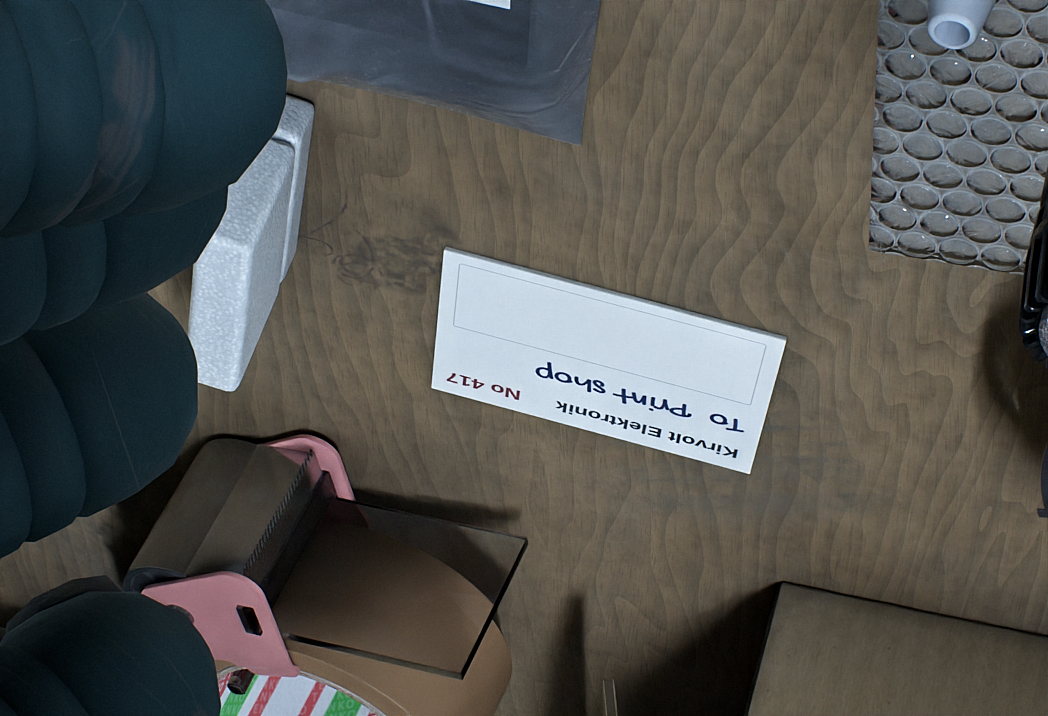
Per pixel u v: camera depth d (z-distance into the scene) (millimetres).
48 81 111
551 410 818
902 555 833
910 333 745
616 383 798
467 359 809
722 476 825
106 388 152
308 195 769
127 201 117
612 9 675
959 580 835
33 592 1008
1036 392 751
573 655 936
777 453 807
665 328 770
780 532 841
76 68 112
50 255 135
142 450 154
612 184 729
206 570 841
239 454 873
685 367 783
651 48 682
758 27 666
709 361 777
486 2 668
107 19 114
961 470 789
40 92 111
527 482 857
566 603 910
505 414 830
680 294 759
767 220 723
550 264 764
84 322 153
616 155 719
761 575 863
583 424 820
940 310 734
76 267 136
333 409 854
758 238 730
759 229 727
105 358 152
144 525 945
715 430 804
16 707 155
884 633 847
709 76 685
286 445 869
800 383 777
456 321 795
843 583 854
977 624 848
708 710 941
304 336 826
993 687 834
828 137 691
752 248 734
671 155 713
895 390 767
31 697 155
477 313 789
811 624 850
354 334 818
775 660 843
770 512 833
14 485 149
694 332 768
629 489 844
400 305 799
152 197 119
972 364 748
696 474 828
